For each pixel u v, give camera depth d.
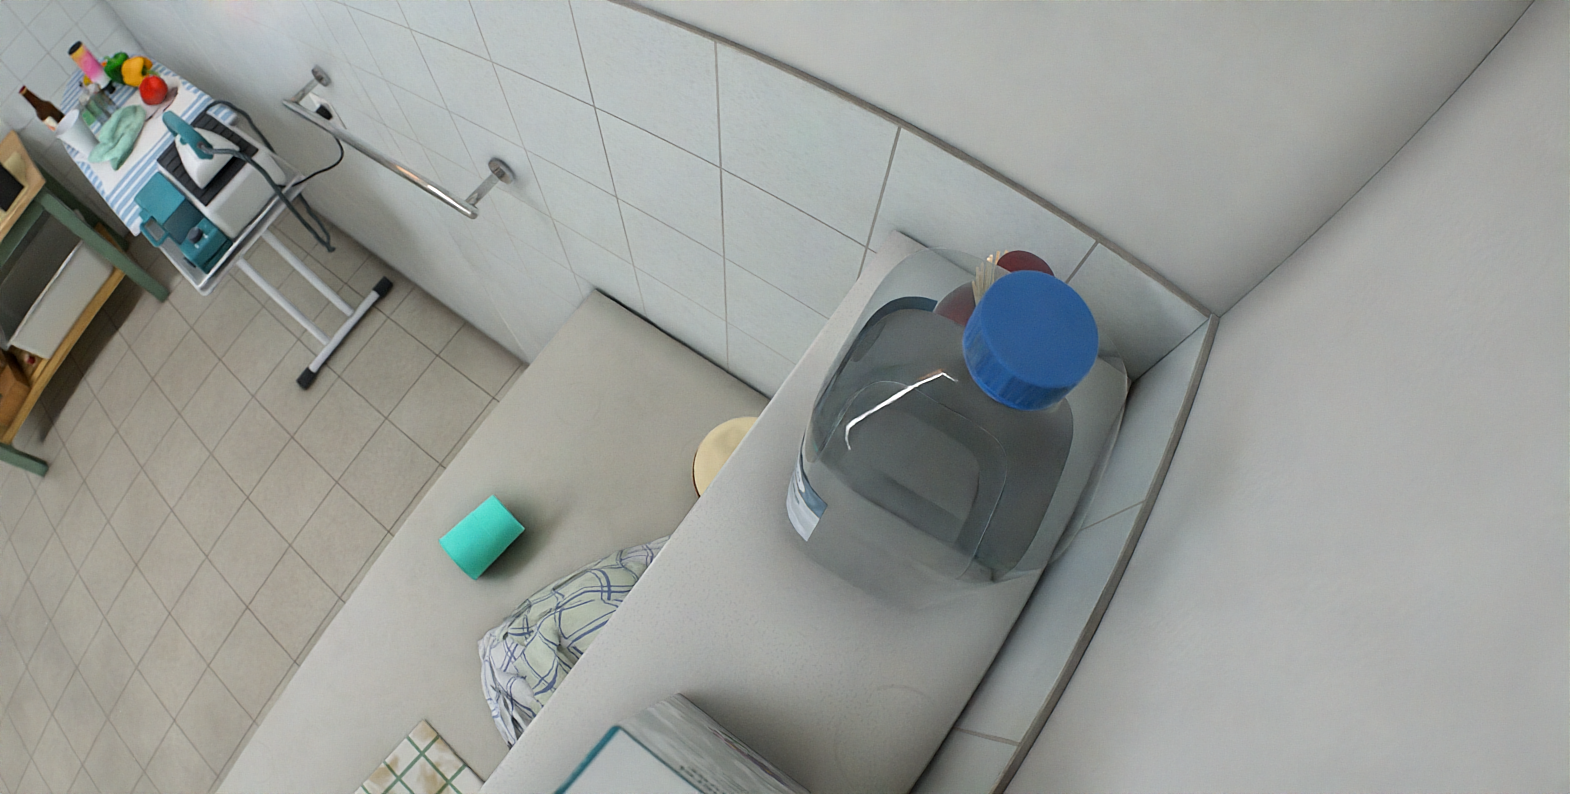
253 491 1.954
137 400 2.096
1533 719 0.063
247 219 1.231
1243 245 0.322
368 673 0.901
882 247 0.514
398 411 2.018
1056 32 0.303
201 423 2.046
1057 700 0.309
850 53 0.411
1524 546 0.085
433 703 0.886
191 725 1.704
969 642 0.416
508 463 0.998
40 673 1.753
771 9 0.417
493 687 0.788
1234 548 0.231
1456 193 0.153
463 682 0.895
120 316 2.234
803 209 0.583
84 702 1.721
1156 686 0.230
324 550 1.882
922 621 0.422
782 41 0.437
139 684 1.747
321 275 2.208
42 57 1.603
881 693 0.409
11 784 1.599
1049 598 0.398
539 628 0.764
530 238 1.088
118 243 2.302
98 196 2.160
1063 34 0.301
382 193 1.449
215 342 2.150
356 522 1.907
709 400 1.015
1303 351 0.246
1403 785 0.090
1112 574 0.329
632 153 0.676
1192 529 0.278
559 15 0.540
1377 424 0.168
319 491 1.944
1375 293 0.198
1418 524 0.129
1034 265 0.350
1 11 1.346
